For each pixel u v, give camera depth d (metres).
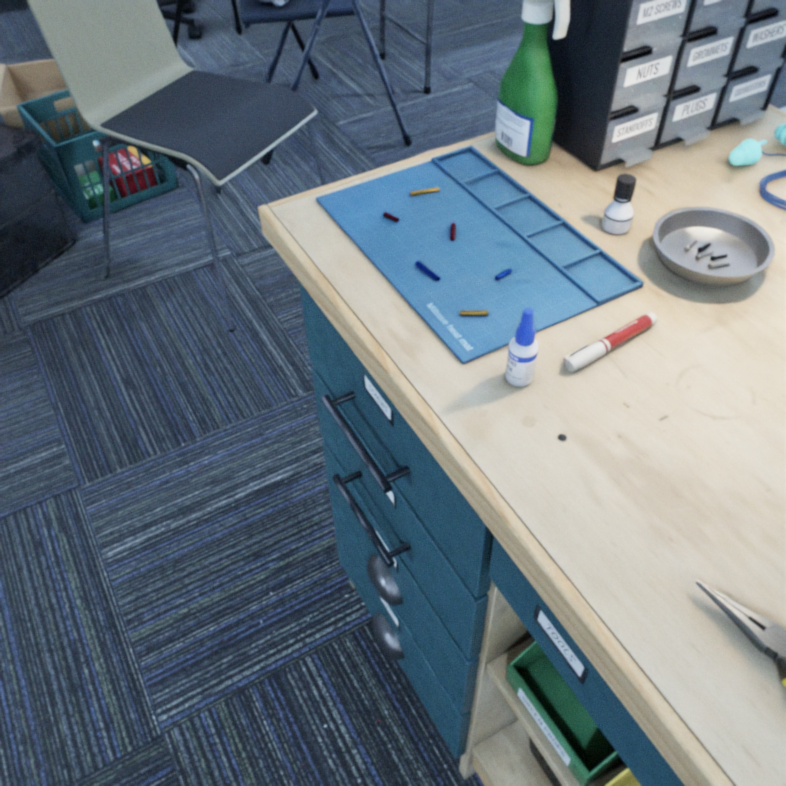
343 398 0.880
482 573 0.743
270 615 1.459
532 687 0.883
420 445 0.748
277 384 1.875
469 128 2.715
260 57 3.152
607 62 0.832
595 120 0.884
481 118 2.762
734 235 0.805
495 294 0.763
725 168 0.920
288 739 1.302
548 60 0.858
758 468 0.615
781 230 0.833
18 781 1.266
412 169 0.926
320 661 1.395
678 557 0.561
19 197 2.064
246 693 1.358
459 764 1.269
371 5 3.506
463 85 2.942
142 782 1.261
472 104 2.836
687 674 0.502
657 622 0.527
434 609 0.950
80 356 1.958
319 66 3.083
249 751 1.291
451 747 1.159
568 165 0.932
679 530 0.577
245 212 2.385
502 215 0.860
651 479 0.610
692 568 0.555
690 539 0.571
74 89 1.828
